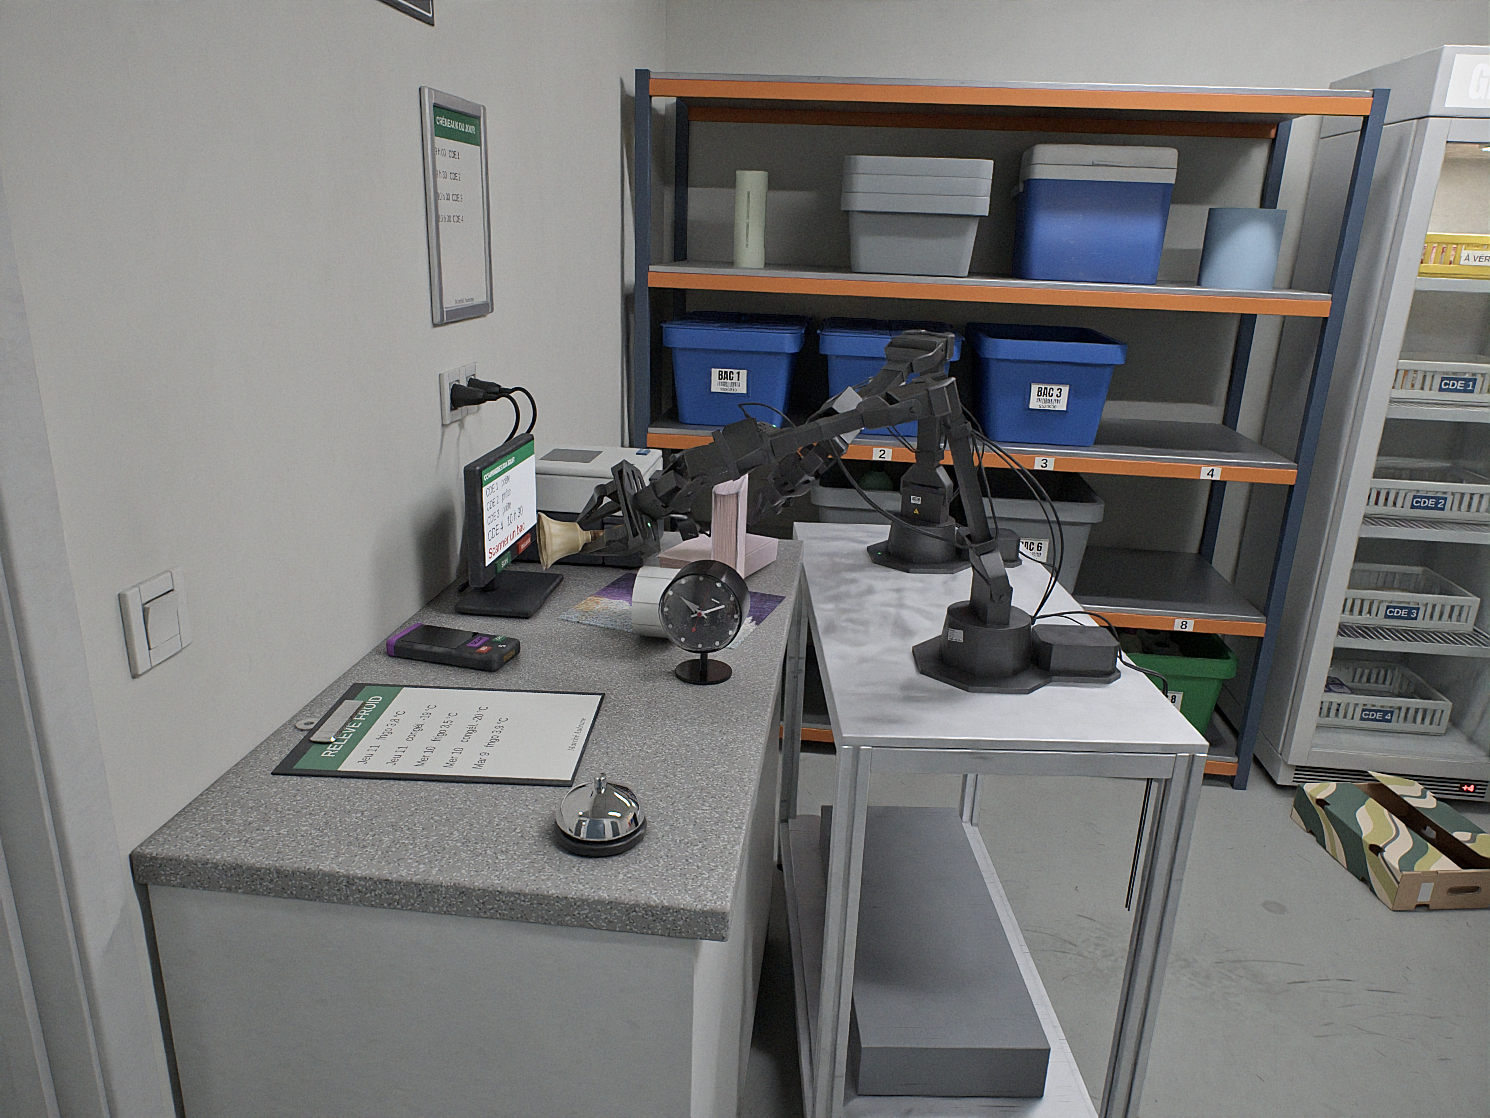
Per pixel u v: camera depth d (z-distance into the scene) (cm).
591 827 96.7
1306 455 269.1
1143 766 135.4
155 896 97.2
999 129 307.8
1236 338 320.8
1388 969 226.5
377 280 137.4
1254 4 293.5
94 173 86.0
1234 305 259.9
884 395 147.2
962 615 152.8
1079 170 266.3
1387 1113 188.5
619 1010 95.6
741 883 140.7
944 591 188.1
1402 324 253.7
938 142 312.8
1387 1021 211.2
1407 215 246.5
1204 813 286.1
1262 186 307.3
